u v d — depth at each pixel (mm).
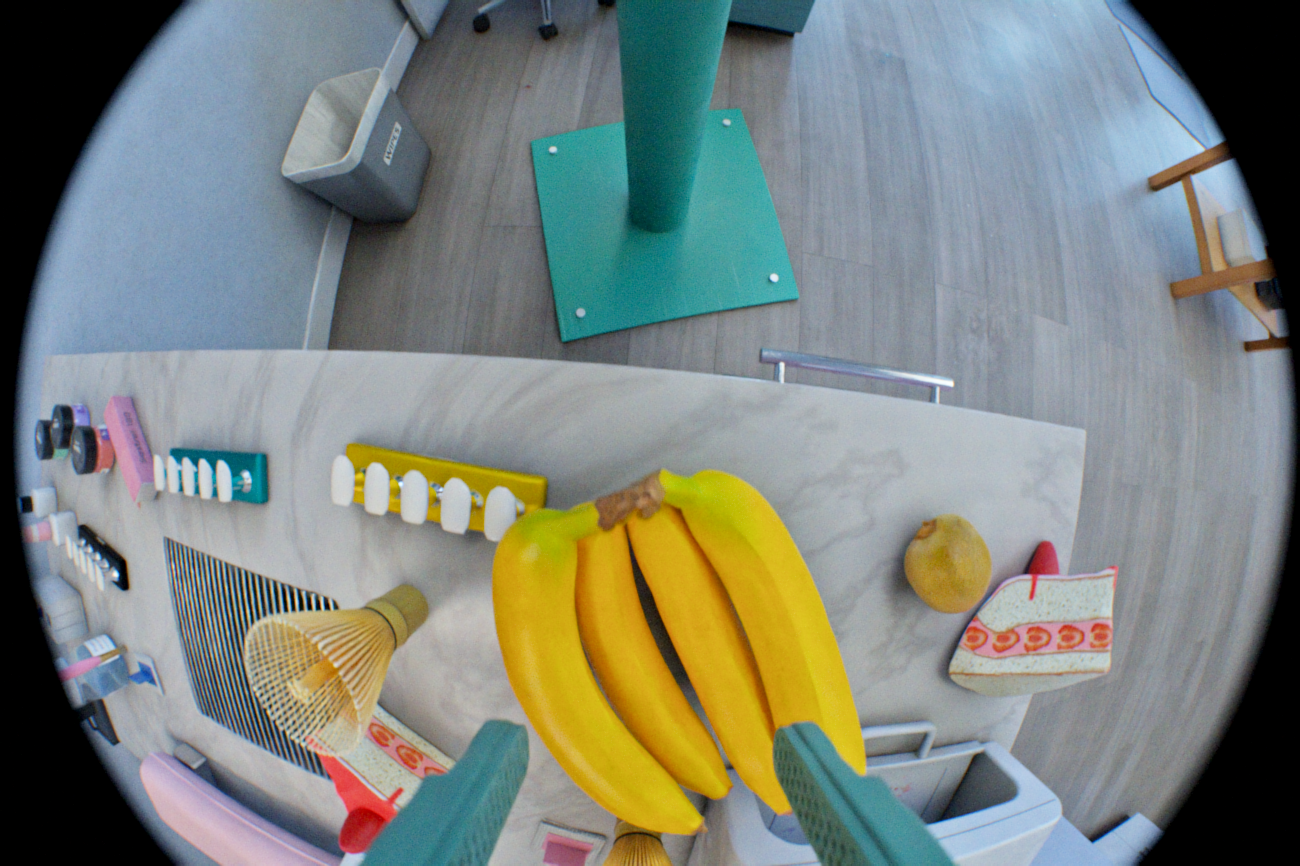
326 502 236
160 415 230
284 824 239
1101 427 1031
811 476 241
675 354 999
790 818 238
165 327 468
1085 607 180
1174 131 1027
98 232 280
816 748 94
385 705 239
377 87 639
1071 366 1024
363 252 976
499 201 982
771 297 987
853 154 997
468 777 76
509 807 85
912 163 1001
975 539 206
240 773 237
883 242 1003
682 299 983
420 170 935
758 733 187
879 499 242
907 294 1007
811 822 75
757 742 185
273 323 769
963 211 1006
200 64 341
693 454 240
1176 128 1027
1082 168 1014
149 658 230
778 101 990
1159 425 1041
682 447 240
